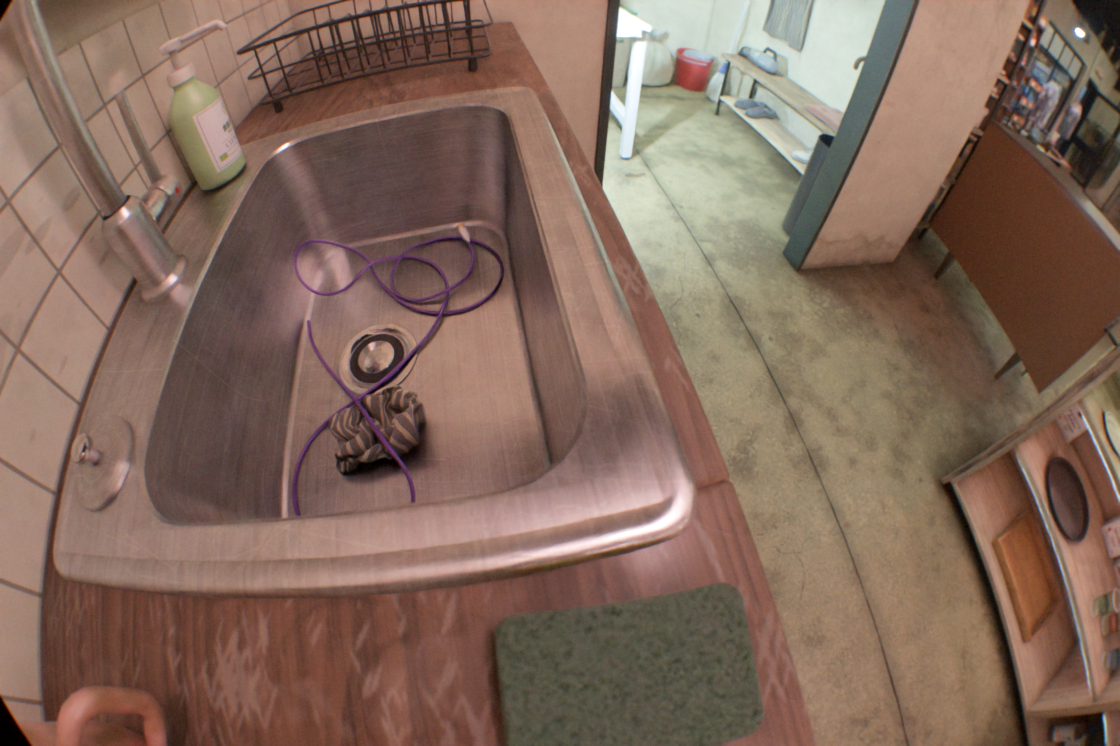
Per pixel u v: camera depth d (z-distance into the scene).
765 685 0.134
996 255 1.231
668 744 0.102
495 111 0.415
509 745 0.101
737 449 1.164
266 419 0.323
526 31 0.734
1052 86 2.664
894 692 0.725
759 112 2.200
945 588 0.881
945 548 0.956
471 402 0.387
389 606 0.149
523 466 0.354
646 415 0.204
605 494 0.182
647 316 0.244
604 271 0.258
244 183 0.329
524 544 0.166
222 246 0.284
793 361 1.354
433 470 0.347
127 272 0.244
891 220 1.477
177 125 0.255
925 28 0.754
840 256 1.615
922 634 0.810
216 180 0.320
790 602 0.910
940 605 0.852
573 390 0.235
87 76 0.147
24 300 0.124
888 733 0.656
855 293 1.580
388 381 0.394
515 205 0.400
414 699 0.128
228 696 0.110
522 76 0.474
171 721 0.092
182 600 0.131
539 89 0.445
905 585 0.905
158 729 0.073
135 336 0.216
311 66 0.577
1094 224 0.709
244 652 0.125
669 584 0.161
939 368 1.373
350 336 0.424
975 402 1.281
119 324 0.220
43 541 0.114
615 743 0.102
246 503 0.264
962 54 0.811
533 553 0.164
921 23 0.742
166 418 0.197
